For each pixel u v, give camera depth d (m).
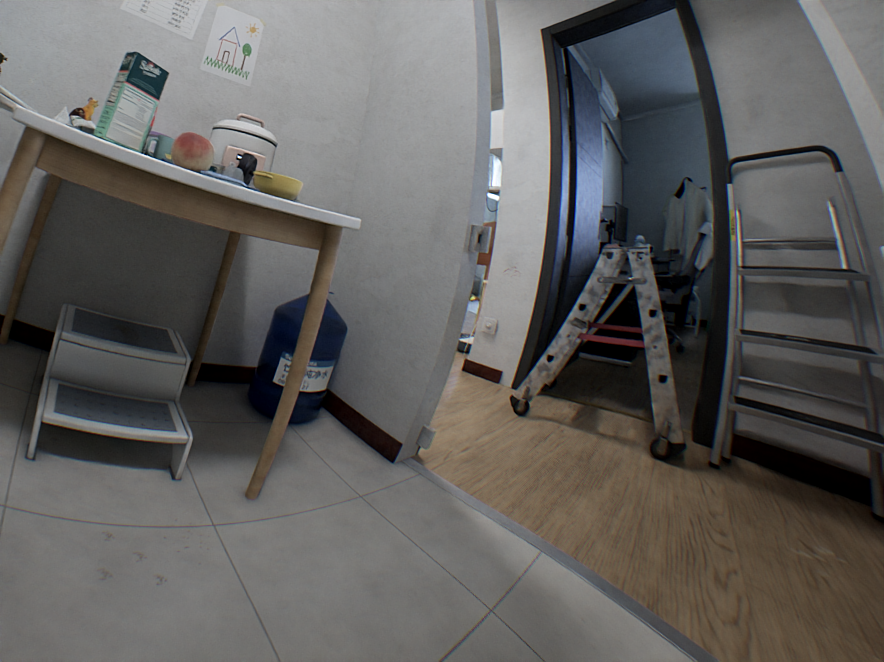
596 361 0.987
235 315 1.077
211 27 1.320
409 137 1.180
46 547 0.176
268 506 0.392
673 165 1.945
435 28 1.242
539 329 0.998
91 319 0.724
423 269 0.878
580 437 0.407
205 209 0.590
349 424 0.756
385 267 1.020
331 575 0.192
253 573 0.204
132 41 1.196
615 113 2.160
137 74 0.616
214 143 0.990
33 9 1.092
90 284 0.947
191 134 0.625
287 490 0.450
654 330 0.427
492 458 0.469
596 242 1.356
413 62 1.306
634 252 0.646
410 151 1.149
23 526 0.199
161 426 0.512
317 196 1.306
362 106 1.495
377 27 1.640
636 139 2.574
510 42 1.872
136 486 0.394
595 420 0.460
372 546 0.251
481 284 3.767
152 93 0.642
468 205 0.835
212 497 0.406
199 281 1.070
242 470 0.517
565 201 1.246
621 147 2.713
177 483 0.433
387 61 1.473
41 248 0.923
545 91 1.528
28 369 0.684
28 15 1.081
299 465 0.554
